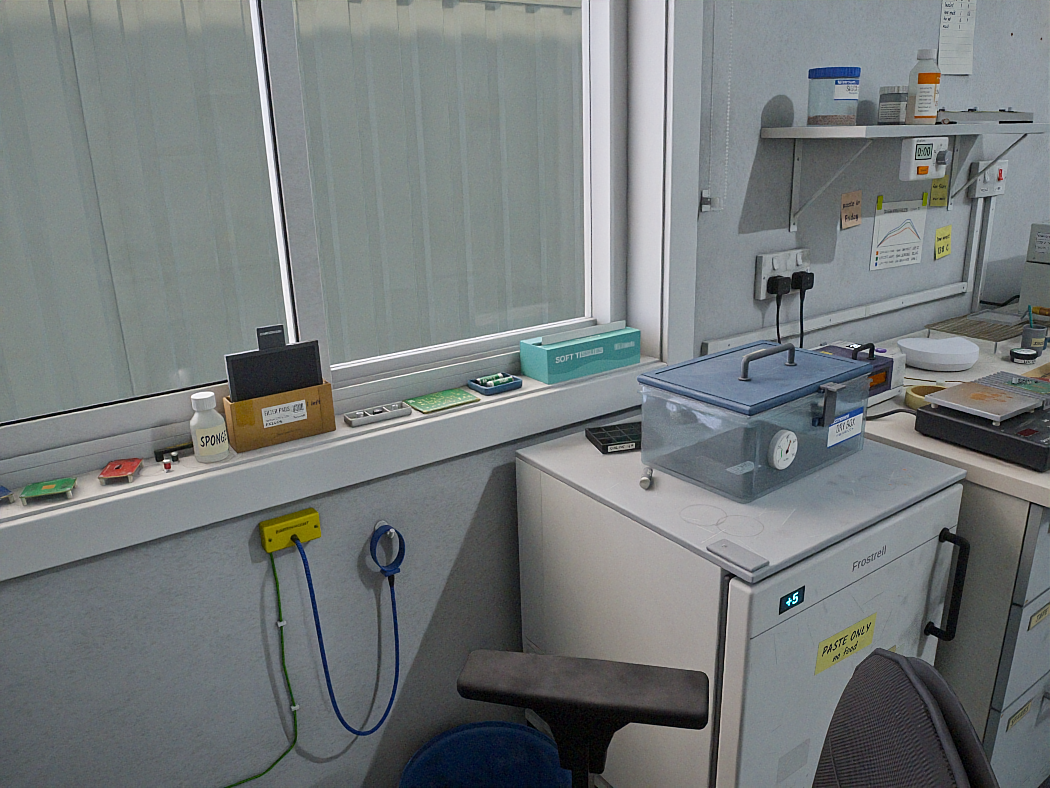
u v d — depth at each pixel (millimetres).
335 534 1176
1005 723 1234
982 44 1835
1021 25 1915
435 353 1349
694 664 1019
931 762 552
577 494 1162
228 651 1123
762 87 1454
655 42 1317
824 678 1056
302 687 1207
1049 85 2062
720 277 1511
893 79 1671
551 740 1329
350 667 1248
